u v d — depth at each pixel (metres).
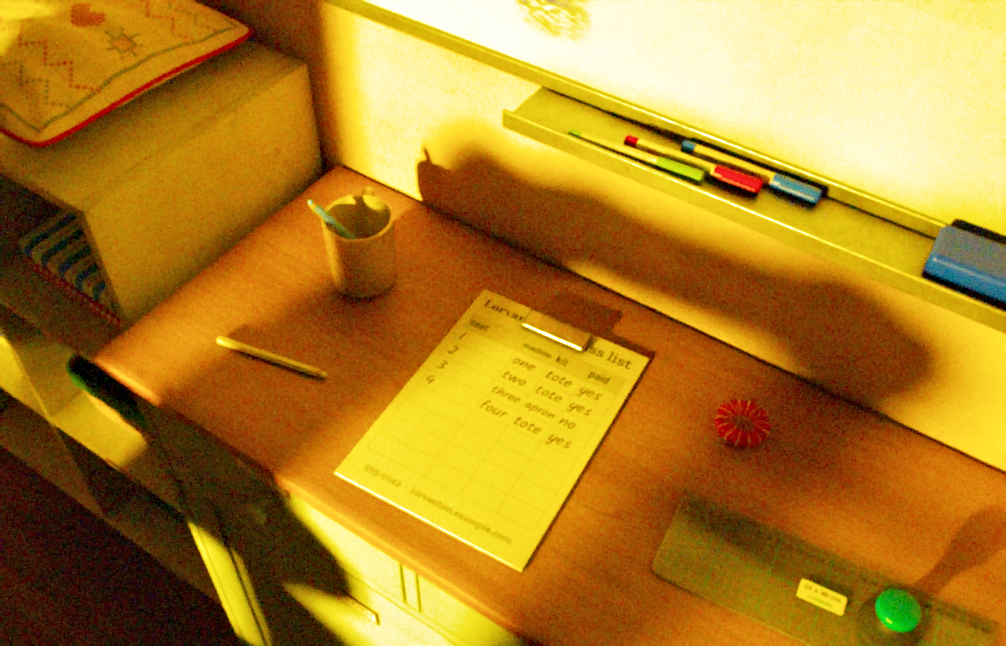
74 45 1.032
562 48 0.936
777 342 1.033
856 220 0.845
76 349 1.263
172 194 1.076
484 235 1.185
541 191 1.095
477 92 1.056
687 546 0.893
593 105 0.954
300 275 1.127
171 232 1.100
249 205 1.201
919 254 0.817
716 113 0.882
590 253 1.113
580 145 0.897
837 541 0.901
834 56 0.783
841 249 0.803
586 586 0.862
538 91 0.971
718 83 0.861
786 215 0.847
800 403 1.015
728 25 0.820
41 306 1.315
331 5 1.102
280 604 1.308
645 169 0.870
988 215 0.793
